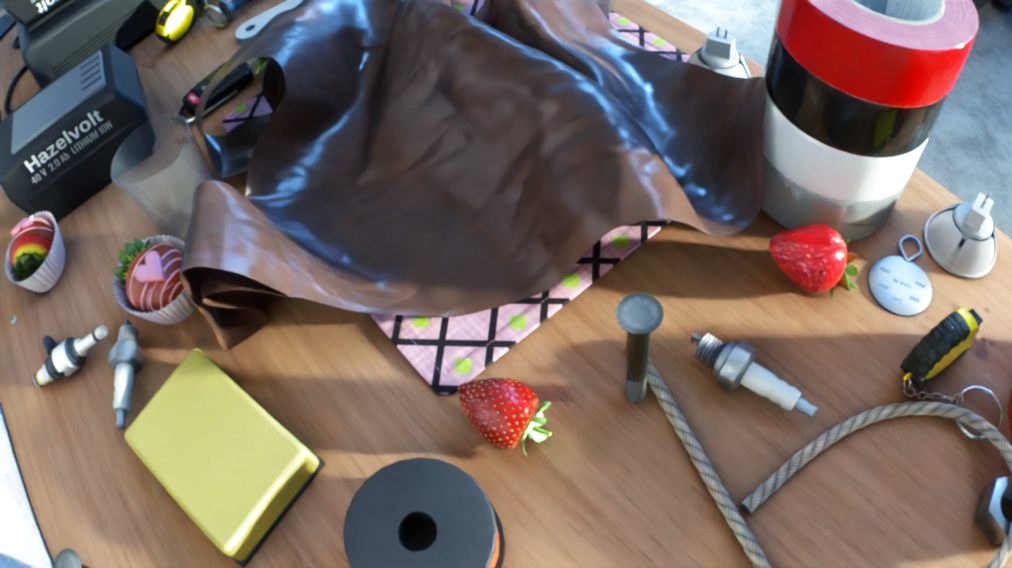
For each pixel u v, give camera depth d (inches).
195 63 19.90
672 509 12.39
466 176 15.66
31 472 12.57
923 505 12.17
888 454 12.74
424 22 15.67
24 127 14.98
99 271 15.55
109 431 13.19
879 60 10.75
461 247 15.19
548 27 16.52
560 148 13.81
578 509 12.43
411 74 16.12
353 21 17.97
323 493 12.60
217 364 13.94
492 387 12.31
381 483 11.58
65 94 15.52
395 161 16.24
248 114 18.05
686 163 16.22
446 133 15.90
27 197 15.31
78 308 14.96
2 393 13.66
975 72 69.35
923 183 16.23
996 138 63.81
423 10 15.71
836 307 14.45
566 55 16.27
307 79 15.87
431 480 11.61
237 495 11.66
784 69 12.55
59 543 11.73
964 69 69.52
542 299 14.56
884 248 15.21
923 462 12.61
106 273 15.50
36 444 12.95
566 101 13.83
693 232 15.51
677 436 13.11
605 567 11.87
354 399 13.61
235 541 11.28
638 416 13.34
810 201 14.36
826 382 13.58
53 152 15.14
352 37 17.84
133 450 12.97
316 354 14.15
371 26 18.38
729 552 11.94
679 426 12.94
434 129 16.02
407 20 16.30
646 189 12.97
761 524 12.18
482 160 15.46
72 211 16.78
